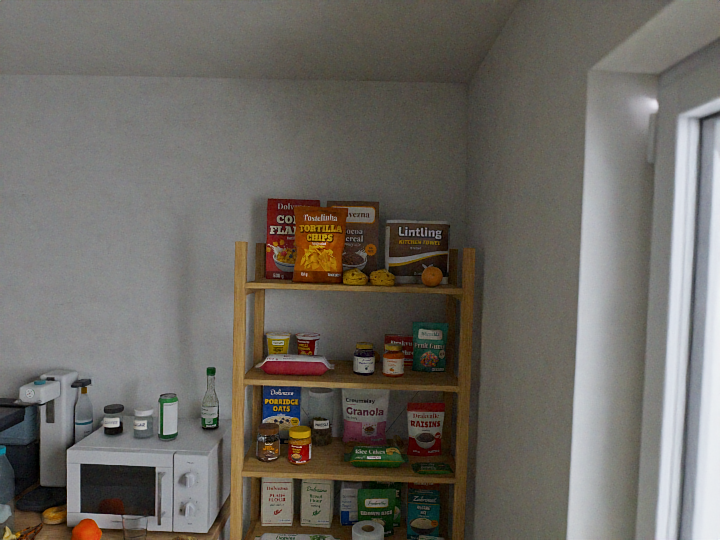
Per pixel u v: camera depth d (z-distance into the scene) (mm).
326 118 1993
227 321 2026
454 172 1993
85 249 2025
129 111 2003
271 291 2020
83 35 1615
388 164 1996
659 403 820
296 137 1997
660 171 837
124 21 1508
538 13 1171
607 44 822
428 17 1434
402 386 1660
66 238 2024
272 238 1873
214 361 2033
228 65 1857
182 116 2001
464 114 1985
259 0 1362
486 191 1644
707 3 640
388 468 1733
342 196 2003
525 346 1202
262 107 1995
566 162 984
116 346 2036
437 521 1850
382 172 1997
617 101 894
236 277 1654
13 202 2022
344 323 2020
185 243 2018
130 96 2001
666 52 799
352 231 1882
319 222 1719
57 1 1388
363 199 2002
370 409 1940
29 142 2013
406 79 1957
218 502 1780
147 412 1770
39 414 2051
